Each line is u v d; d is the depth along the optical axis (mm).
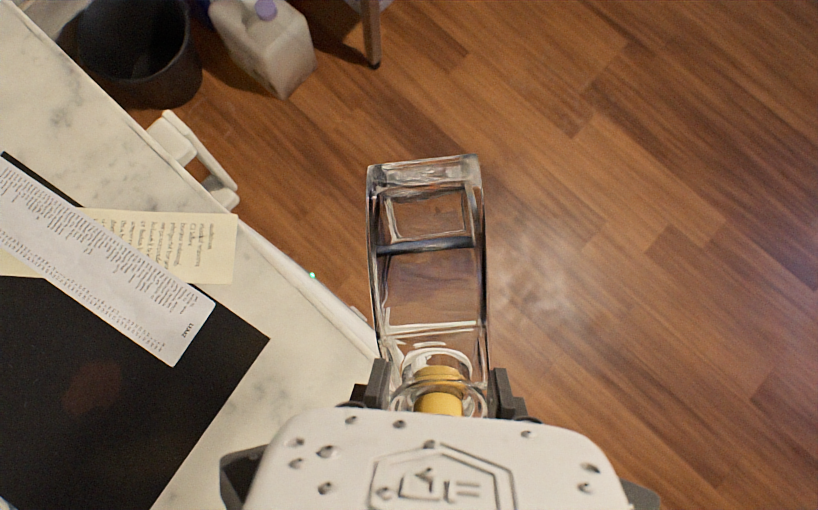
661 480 1362
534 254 1466
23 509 489
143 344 517
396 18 1592
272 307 530
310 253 1456
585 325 1432
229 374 514
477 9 1602
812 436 1389
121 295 525
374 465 167
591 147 1526
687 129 1541
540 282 1451
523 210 1488
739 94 1564
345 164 1504
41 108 565
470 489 158
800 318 1445
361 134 1522
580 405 1393
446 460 172
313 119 1528
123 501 491
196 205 548
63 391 509
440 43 1579
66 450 499
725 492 1360
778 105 1560
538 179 1506
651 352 1422
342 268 1449
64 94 568
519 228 1478
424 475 162
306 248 1458
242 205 1477
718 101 1559
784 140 1540
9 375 510
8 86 569
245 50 1376
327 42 1573
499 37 1586
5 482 493
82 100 567
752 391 1407
